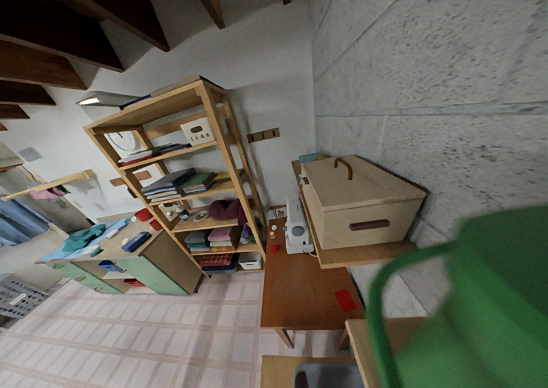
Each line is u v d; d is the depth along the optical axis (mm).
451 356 61
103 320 1443
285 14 700
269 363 420
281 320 595
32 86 887
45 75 741
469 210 187
